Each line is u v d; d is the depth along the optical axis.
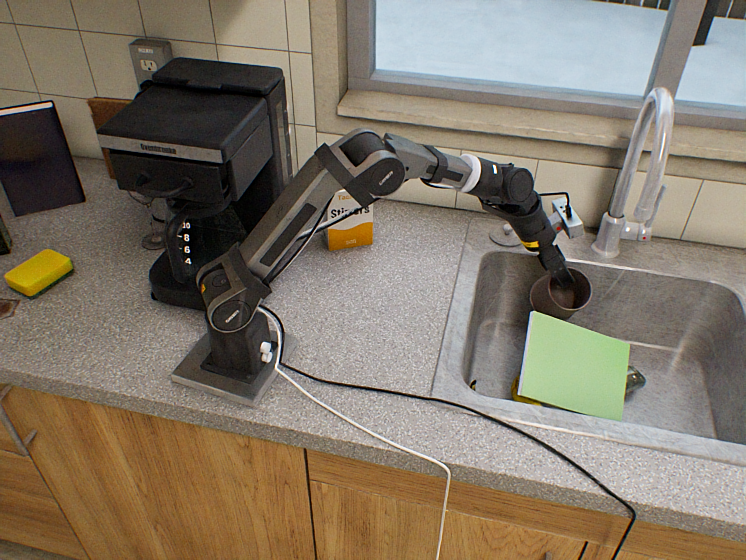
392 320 1.080
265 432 0.926
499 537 1.026
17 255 1.209
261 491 1.116
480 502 0.977
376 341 1.041
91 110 1.319
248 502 1.152
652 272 1.186
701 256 1.221
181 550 1.355
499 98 1.241
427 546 1.098
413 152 0.866
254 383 0.949
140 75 1.281
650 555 0.961
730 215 1.205
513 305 1.302
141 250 1.224
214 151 0.880
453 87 1.252
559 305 1.084
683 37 1.096
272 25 1.186
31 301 1.109
